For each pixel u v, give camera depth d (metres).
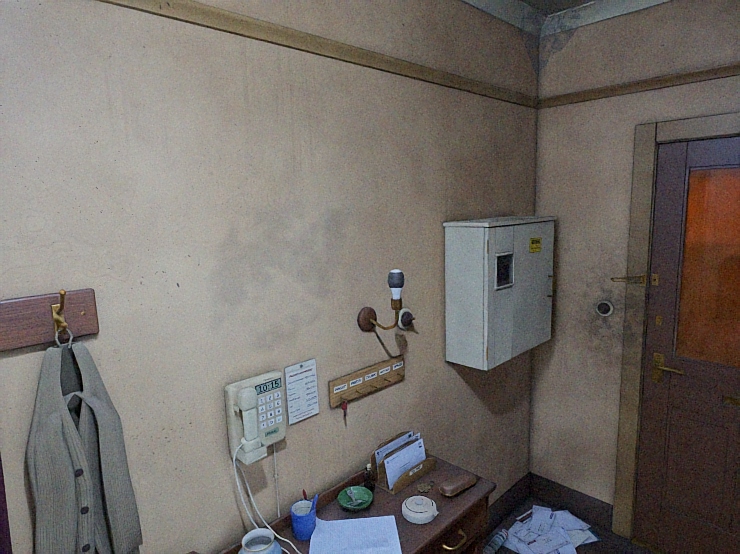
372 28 1.675
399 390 1.965
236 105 1.338
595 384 2.559
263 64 1.386
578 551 2.454
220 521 1.424
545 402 2.783
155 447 1.264
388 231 1.830
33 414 1.024
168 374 1.271
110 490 1.112
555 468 2.795
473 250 1.990
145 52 1.157
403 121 1.833
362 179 1.708
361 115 1.676
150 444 1.254
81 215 1.093
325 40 1.507
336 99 1.590
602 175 2.390
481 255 1.965
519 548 2.468
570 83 2.440
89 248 1.110
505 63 2.309
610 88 2.291
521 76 2.428
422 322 2.033
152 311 1.226
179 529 1.334
